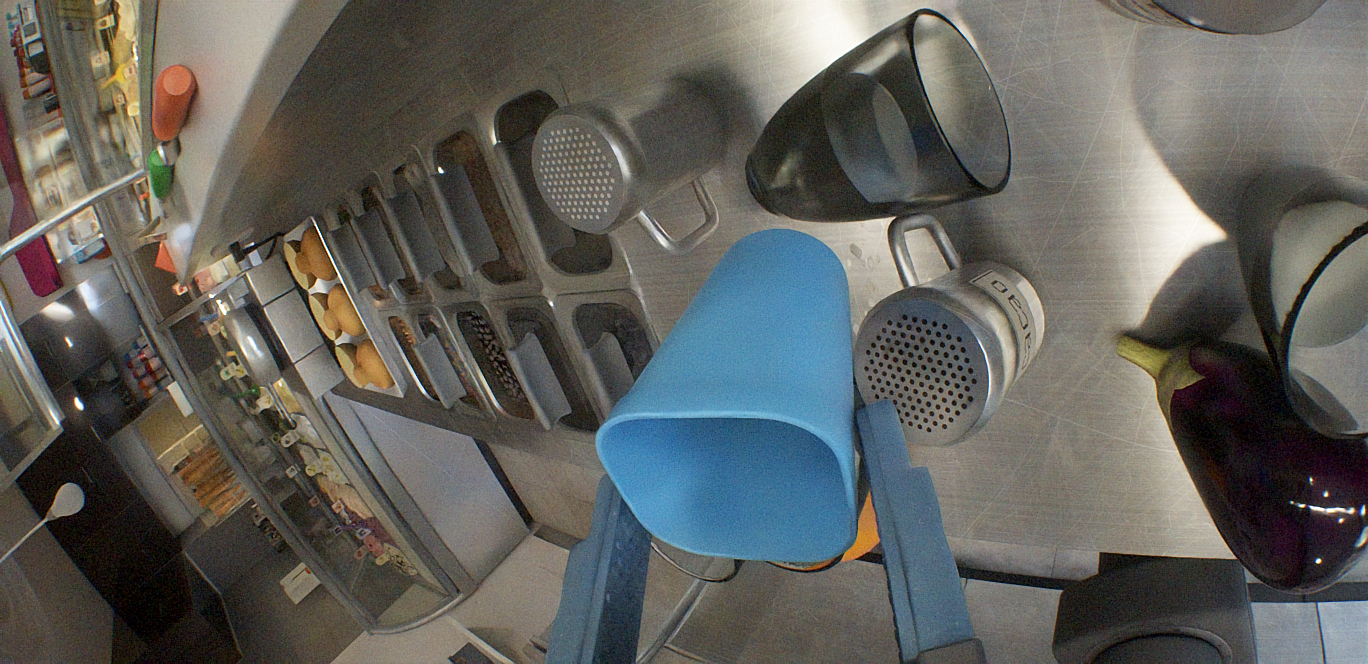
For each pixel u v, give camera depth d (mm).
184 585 2801
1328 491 108
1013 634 1218
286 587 3242
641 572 150
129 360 3319
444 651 2577
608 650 120
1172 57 164
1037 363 279
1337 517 102
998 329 197
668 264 397
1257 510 135
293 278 984
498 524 3137
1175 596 360
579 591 132
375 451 2521
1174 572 380
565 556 3057
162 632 2331
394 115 490
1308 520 112
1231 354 175
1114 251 224
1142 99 182
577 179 267
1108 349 249
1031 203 240
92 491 2699
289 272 947
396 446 2637
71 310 2623
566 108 251
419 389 817
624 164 248
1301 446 124
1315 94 124
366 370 820
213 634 2613
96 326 2812
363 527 2943
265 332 918
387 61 296
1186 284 207
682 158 285
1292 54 124
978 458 334
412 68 346
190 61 218
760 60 280
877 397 230
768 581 1786
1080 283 243
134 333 3094
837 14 244
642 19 302
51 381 2469
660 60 312
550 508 3147
